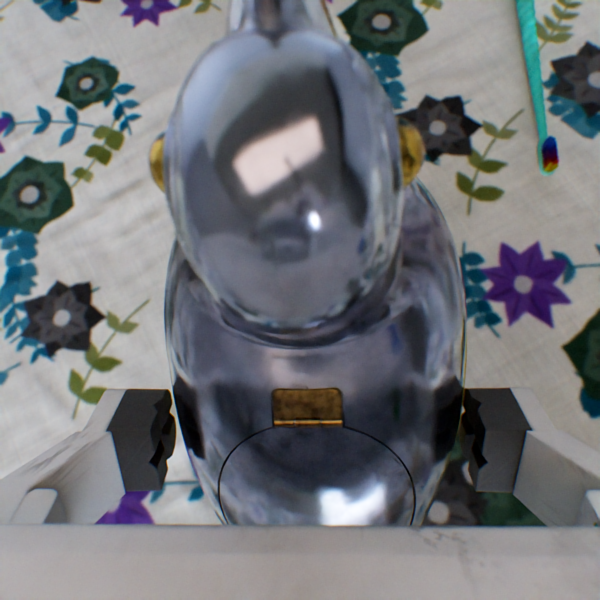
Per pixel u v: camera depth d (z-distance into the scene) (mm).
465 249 392
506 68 430
